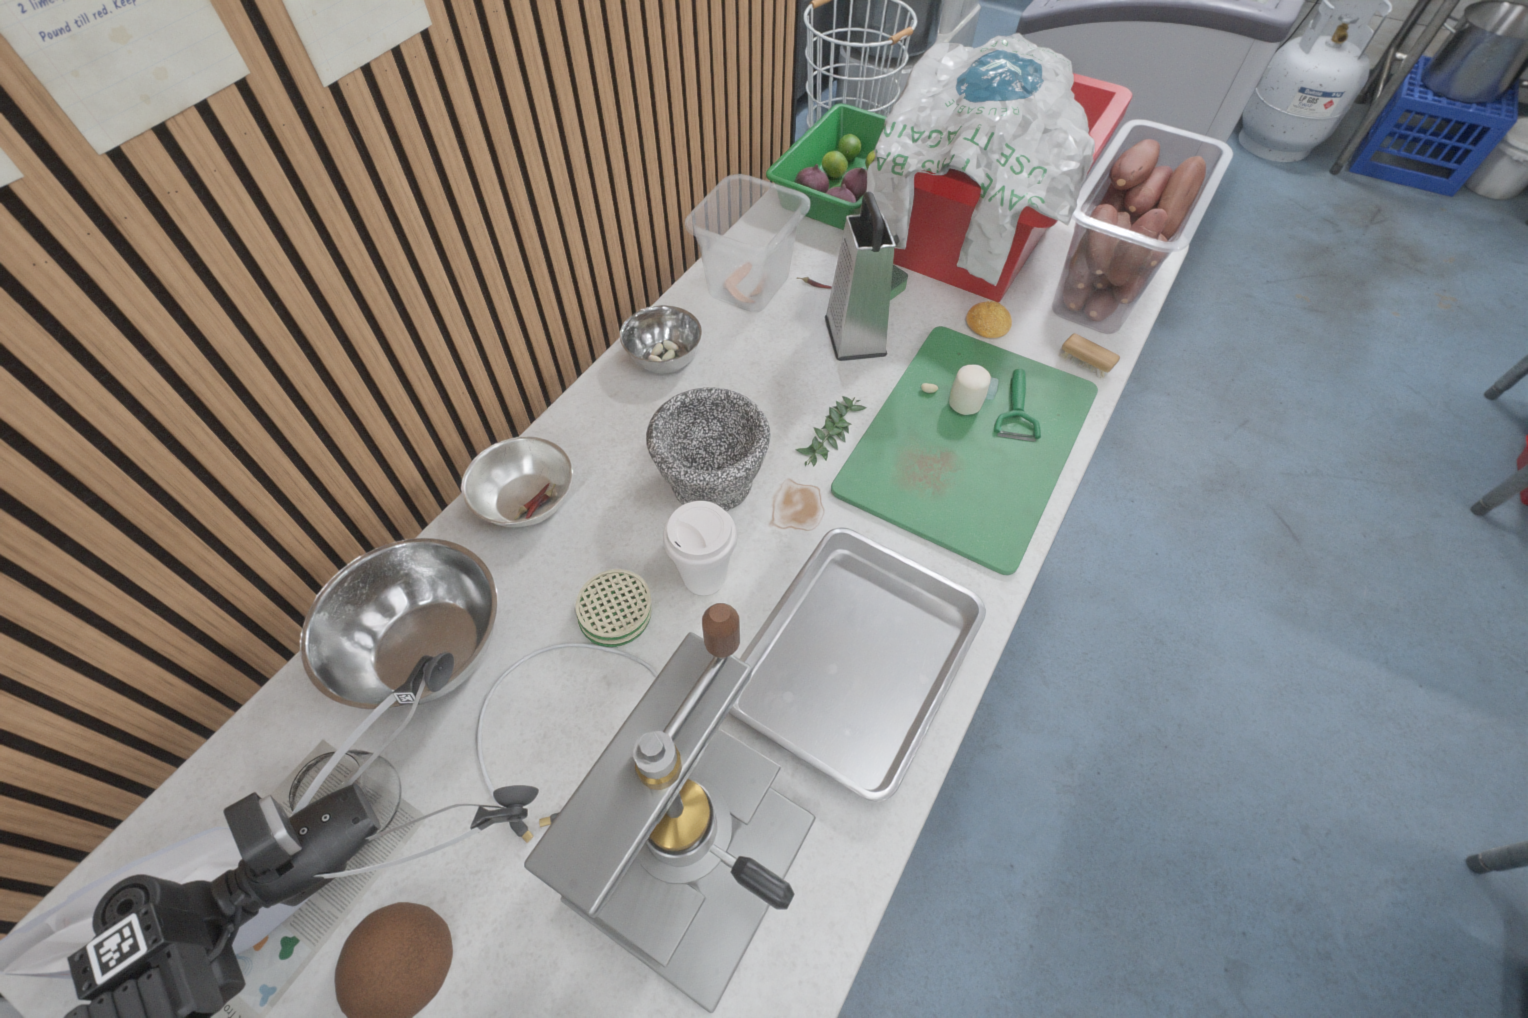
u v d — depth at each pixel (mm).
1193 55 1852
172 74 654
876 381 1232
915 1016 1370
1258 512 1983
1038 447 1140
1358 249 2582
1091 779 1602
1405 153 2717
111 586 801
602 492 1106
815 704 927
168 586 856
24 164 600
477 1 883
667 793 532
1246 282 2490
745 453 1073
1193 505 1995
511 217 1072
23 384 670
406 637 976
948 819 1556
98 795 898
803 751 862
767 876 673
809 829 834
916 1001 1383
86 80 608
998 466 1120
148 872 757
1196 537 1940
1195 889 1488
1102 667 1742
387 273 929
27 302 648
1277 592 1852
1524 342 2333
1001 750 1635
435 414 1095
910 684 942
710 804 673
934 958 1420
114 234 679
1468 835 1548
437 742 902
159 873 765
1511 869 1450
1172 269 1389
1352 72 2610
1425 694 1711
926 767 887
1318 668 1744
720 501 1054
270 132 751
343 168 819
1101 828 1548
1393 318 2393
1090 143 1143
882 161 1199
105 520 767
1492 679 1732
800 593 1001
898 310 1327
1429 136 2657
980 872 1502
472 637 976
